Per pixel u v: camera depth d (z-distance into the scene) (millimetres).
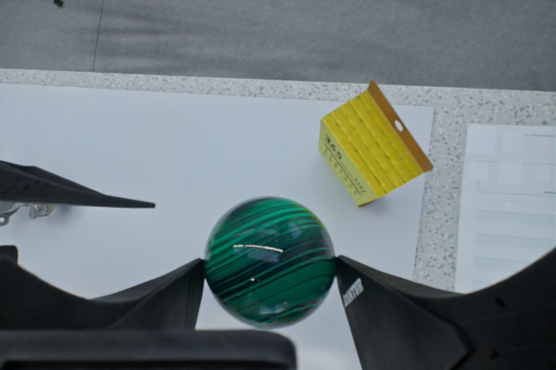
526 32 1096
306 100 324
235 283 125
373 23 1206
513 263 279
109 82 377
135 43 1422
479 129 287
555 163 276
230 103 341
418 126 300
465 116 294
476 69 1123
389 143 210
